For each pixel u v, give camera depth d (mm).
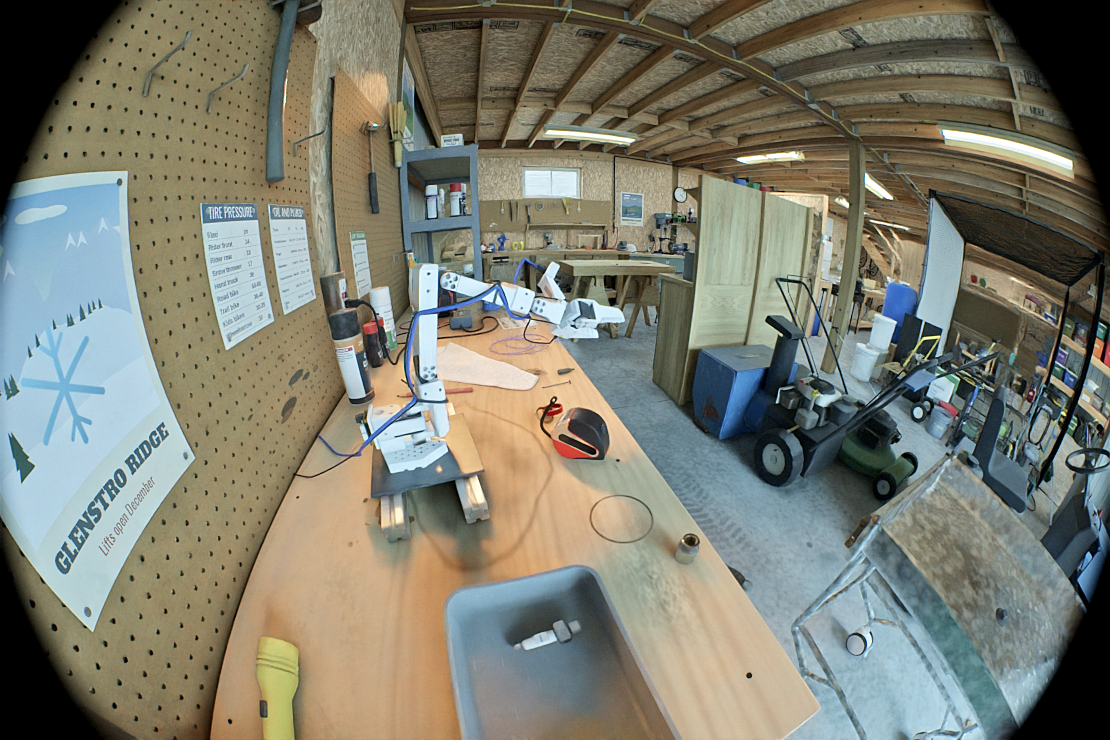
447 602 245
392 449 423
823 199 3034
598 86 2322
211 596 171
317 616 232
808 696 145
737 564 1130
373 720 151
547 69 1985
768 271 2072
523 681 207
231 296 294
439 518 384
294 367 479
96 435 75
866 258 6599
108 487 80
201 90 119
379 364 824
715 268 1962
